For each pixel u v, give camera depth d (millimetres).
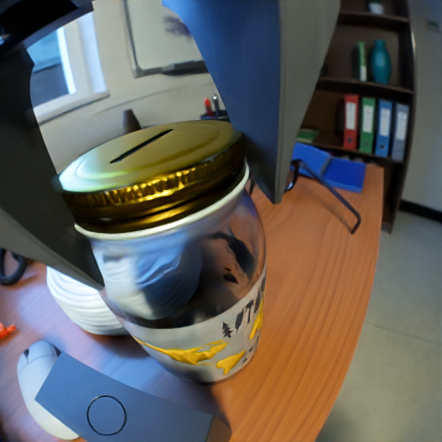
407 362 641
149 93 745
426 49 713
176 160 65
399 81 970
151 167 64
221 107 1089
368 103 987
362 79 969
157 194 60
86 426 65
